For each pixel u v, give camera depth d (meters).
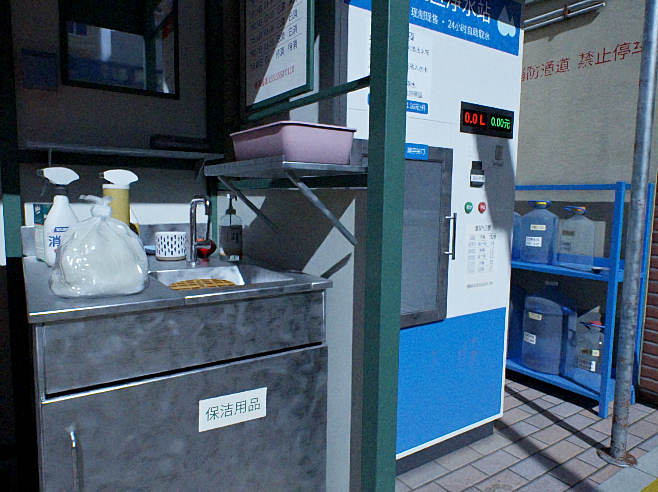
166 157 1.762
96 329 0.883
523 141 2.862
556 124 2.683
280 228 1.447
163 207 1.814
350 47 1.389
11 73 1.478
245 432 1.065
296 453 1.151
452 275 1.740
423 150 1.569
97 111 1.655
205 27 1.842
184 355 0.984
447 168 1.643
